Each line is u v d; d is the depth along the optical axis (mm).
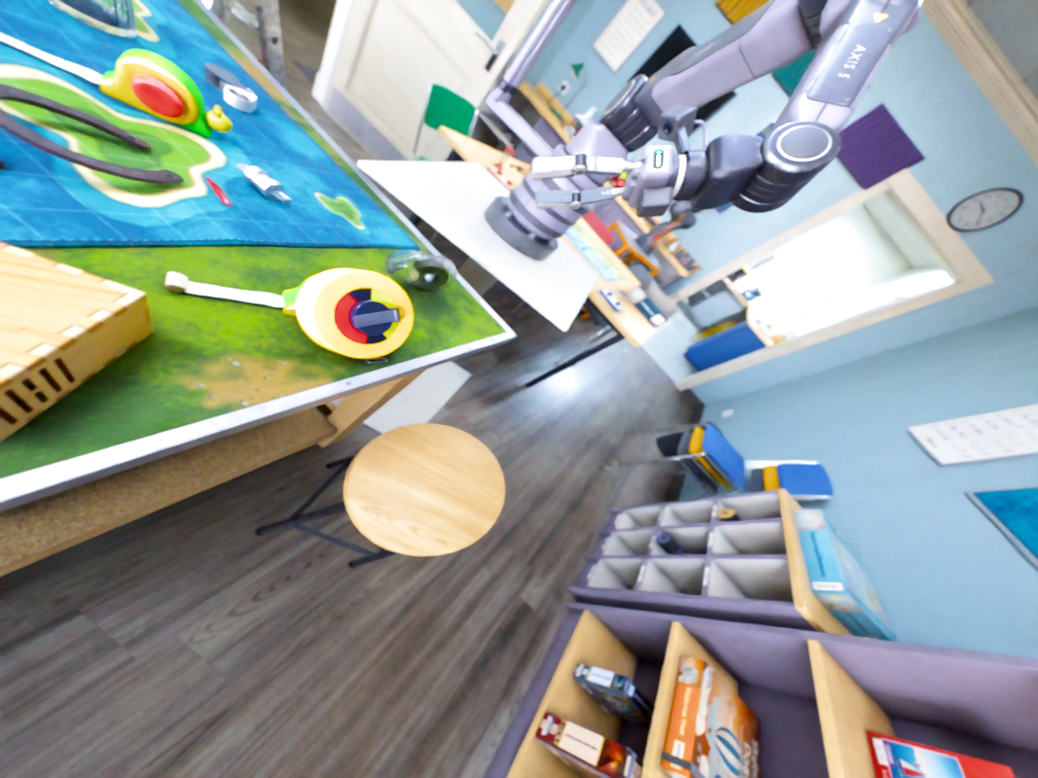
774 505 1378
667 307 2046
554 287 811
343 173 556
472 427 1592
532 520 1522
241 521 908
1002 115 1951
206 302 320
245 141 457
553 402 2116
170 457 726
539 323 2553
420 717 924
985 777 606
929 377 2127
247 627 814
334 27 1959
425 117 1652
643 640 1231
